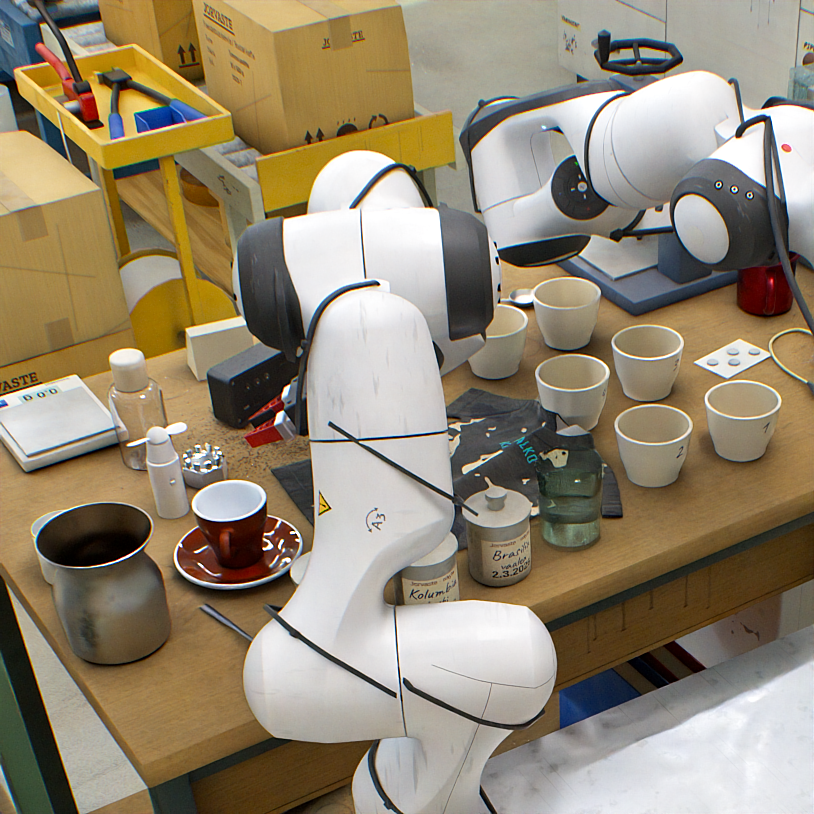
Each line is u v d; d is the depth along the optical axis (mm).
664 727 1775
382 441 1225
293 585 1741
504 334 2095
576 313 2075
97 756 2876
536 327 2173
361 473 1231
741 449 1897
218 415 1984
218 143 3391
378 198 1344
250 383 1966
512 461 1875
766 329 2164
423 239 1280
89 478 1903
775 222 1450
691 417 1996
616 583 1769
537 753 1745
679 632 1976
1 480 1901
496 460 1868
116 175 4364
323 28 3117
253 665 1281
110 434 1941
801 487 1876
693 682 1832
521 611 1310
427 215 1299
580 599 1750
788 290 2172
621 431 1874
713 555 1880
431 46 5599
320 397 1232
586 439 1932
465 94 5258
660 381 1996
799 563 2035
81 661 1646
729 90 1541
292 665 1268
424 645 1276
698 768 1725
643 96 1562
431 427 1246
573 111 1654
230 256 3786
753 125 1528
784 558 2011
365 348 1213
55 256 3000
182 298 3367
